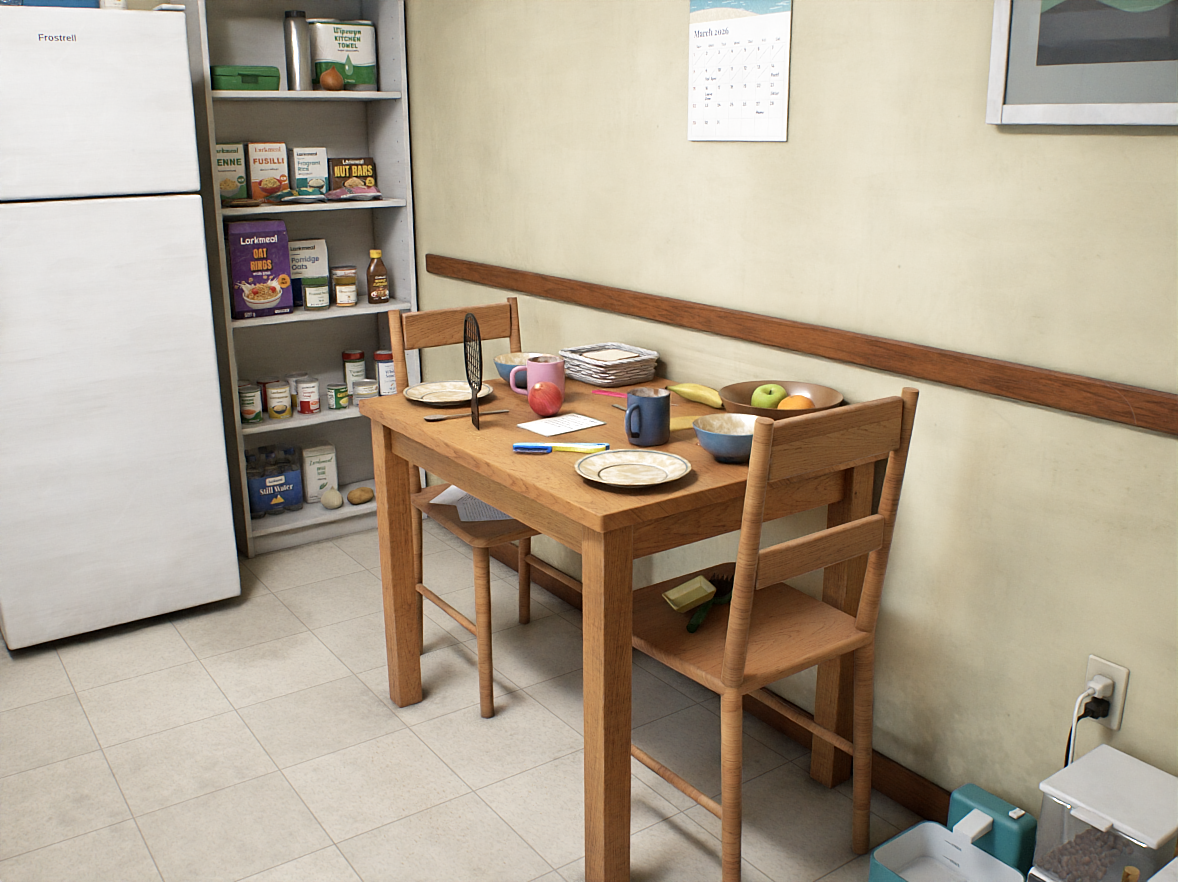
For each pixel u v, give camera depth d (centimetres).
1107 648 170.1
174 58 259.7
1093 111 154.8
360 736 238.2
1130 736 169.0
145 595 285.8
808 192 207.2
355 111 355.6
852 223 199.5
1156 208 152.1
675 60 232.2
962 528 190.2
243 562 336.5
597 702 175.9
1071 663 176.1
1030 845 179.8
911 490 198.5
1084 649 173.6
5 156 243.0
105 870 192.7
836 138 199.2
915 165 185.6
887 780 213.7
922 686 203.8
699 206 233.9
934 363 187.5
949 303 184.7
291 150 338.3
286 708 249.9
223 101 330.0
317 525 353.2
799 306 214.3
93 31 247.7
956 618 194.5
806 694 231.3
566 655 275.7
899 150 187.9
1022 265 171.8
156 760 228.2
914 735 207.4
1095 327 163.1
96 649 278.4
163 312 272.2
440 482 364.9
